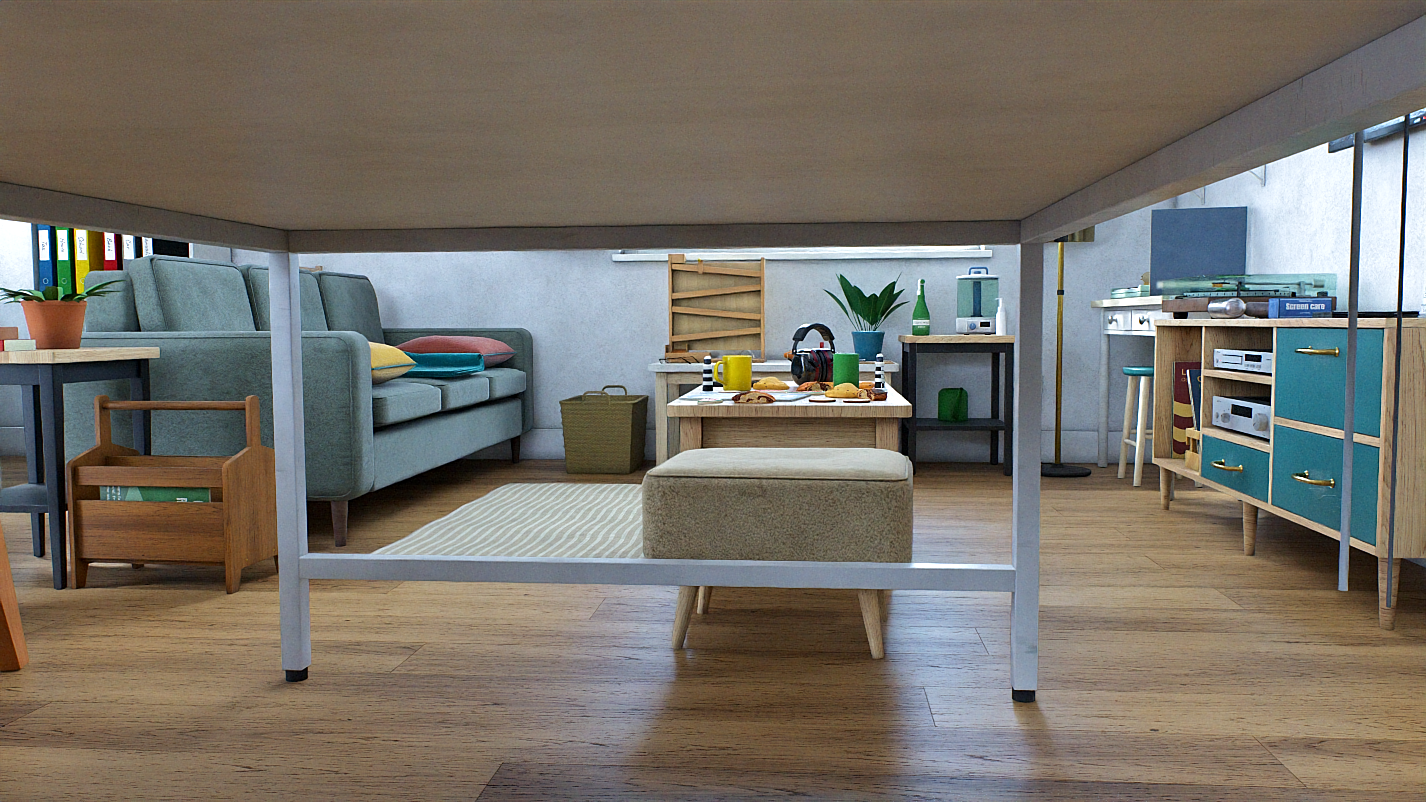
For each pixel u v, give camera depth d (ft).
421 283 16.772
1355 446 7.550
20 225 17.310
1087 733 5.519
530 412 16.119
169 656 6.885
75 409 10.217
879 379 10.077
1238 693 6.098
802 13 1.894
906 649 6.949
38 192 4.223
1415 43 1.940
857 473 6.603
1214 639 7.131
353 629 7.471
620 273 16.476
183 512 8.505
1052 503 12.468
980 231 5.821
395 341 16.033
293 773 5.079
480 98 2.595
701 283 15.686
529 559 6.240
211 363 10.058
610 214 5.386
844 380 9.462
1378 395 7.243
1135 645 7.009
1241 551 9.833
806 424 8.482
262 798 4.812
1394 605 7.306
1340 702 5.946
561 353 16.644
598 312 16.548
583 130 3.033
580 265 16.524
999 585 5.940
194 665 6.701
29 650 7.029
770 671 6.526
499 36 2.035
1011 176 4.048
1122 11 1.893
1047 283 15.907
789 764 5.152
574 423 15.007
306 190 4.357
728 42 2.088
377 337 15.530
